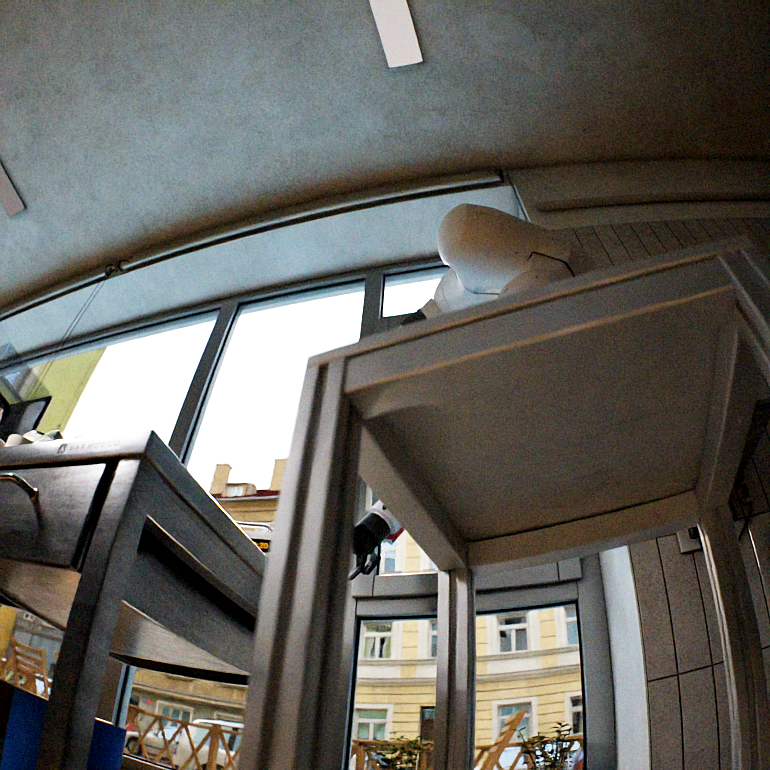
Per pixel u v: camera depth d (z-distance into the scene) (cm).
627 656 86.1
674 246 148.0
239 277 249.4
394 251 232.7
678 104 170.1
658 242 151.5
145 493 55.0
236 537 73.1
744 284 27.1
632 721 75.7
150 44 172.0
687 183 174.0
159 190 231.2
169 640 71.4
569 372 40.6
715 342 36.2
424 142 207.5
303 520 33.1
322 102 196.1
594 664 102.1
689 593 79.2
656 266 32.1
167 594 63.6
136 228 248.4
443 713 49.8
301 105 197.5
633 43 154.2
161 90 190.3
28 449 63.0
